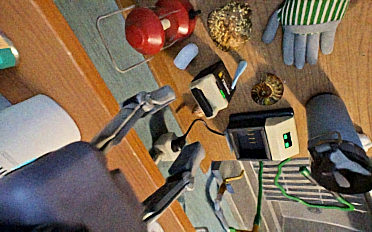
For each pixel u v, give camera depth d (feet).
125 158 0.951
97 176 0.221
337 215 4.165
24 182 0.172
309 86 1.748
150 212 0.321
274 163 4.106
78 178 0.203
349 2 1.414
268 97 1.897
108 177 0.232
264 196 3.937
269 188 3.830
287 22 1.466
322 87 1.713
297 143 1.939
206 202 2.567
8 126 0.775
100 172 0.226
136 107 0.367
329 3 1.312
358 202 3.215
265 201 4.032
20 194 0.169
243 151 2.245
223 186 2.673
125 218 0.232
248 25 1.648
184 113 2.349
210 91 1.725
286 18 1.456
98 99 0.802
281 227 4.615
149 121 1.953
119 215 0.227
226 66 1.949
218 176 2.783
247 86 1.970
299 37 1.499
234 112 2.181
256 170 3.770
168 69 2.226
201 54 1.987
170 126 2.206
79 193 0.199
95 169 0.222
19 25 0.753
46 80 0.873
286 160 3.235
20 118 0.808
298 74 1.733
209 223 2.550
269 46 1.710
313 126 1.443
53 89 0.888
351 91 1.652
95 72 0.805
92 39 1.587
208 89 1.723
